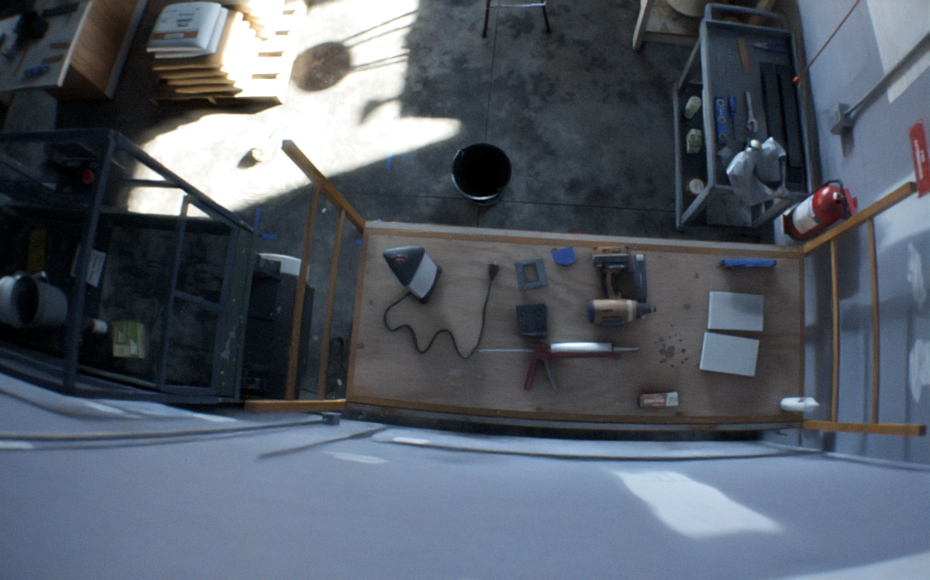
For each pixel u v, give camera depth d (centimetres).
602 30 366.0
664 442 296.7
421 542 81.3
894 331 181.0
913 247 173.6
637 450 251.6
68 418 119.9
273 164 345.1
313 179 182.3
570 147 345.2
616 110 351.2
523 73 358.2
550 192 338.3
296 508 90.8
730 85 266.5
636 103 352.4
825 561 68.2
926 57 164.0
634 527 99.3
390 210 336.6
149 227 244.4
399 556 72.4
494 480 150.1
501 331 224.8
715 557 76.8
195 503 78.7
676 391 217.9
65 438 87.5
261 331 286.1
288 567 59.8
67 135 141.7
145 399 160.1
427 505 109.7
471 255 232.6
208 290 236.5
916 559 60.4
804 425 212.2
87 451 91.6
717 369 217.9
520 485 144.6
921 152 169.7
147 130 353.8
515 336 224.3
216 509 78.5
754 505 116.1
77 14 272.0
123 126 355.3
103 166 138.8
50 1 277.0
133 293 236.1
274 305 289.6
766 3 298.9
